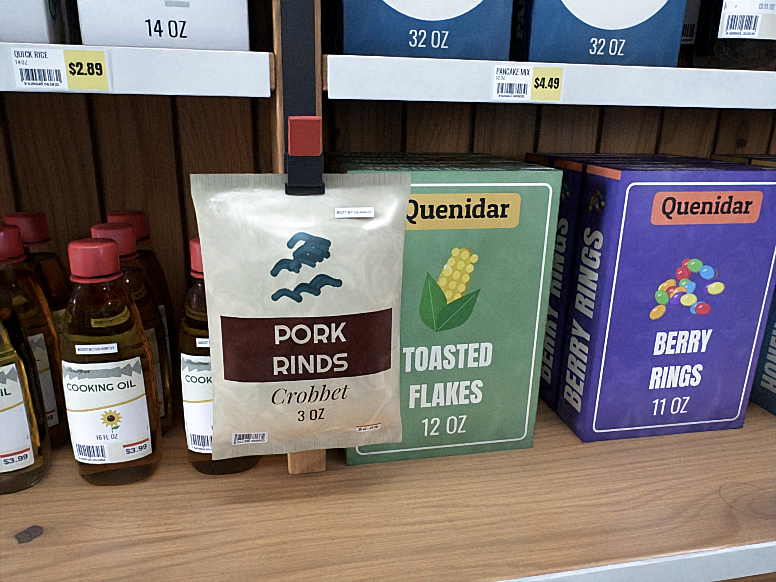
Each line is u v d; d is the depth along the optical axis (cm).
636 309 56.8
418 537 46.7
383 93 44.5
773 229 57.0
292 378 43.7
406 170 48.3
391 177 43.2
